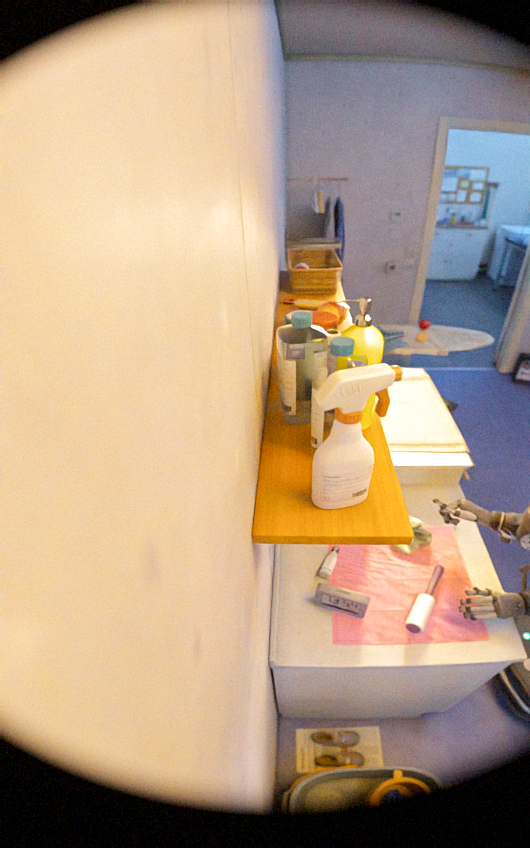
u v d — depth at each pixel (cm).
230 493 38.3
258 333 66.4
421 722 133.0
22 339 8.9
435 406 159.7
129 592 14.7
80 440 11.6
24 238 8.8
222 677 32.6
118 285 14.0
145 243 16.5
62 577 10.3
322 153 244.3
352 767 105.3
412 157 243.0
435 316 455.9
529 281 293.7
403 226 272.2
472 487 234.8
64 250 10.5
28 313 9.1
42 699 8.7
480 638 92.3
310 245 215.5
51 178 9.6
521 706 122.0
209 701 27.2
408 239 277.9
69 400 11.0
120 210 13.9
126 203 14.4
